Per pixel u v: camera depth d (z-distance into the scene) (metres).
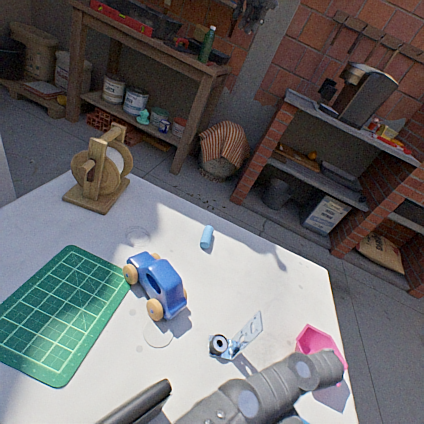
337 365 0.183
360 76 1.493
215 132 2.033
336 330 0.523
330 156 2.204
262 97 2.124
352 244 1.950
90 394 0.300
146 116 2.007
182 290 0.402
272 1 0.672
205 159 2.111
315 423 0.370
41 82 2.135
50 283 0.377
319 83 1.969
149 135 2.374
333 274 1.863
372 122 1.918
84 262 0.423
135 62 2.251
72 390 0.297
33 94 2.034
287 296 0.544
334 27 1.786
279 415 0.157
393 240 2.323
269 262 0.607
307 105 1.712
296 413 0.166
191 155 2.458
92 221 0.499
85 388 0.302
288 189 2.211
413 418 1.215
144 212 0.575
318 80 1.965
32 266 0.388
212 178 2.216
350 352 1.374
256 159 1.853
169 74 2.225
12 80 2.079
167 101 2.347
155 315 0.383
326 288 0.614
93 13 1.617
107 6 1.584
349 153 2.151
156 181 1.914
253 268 0.570
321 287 0.609
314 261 1.896
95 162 0.463
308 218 2.082
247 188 1.987
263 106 2.154
